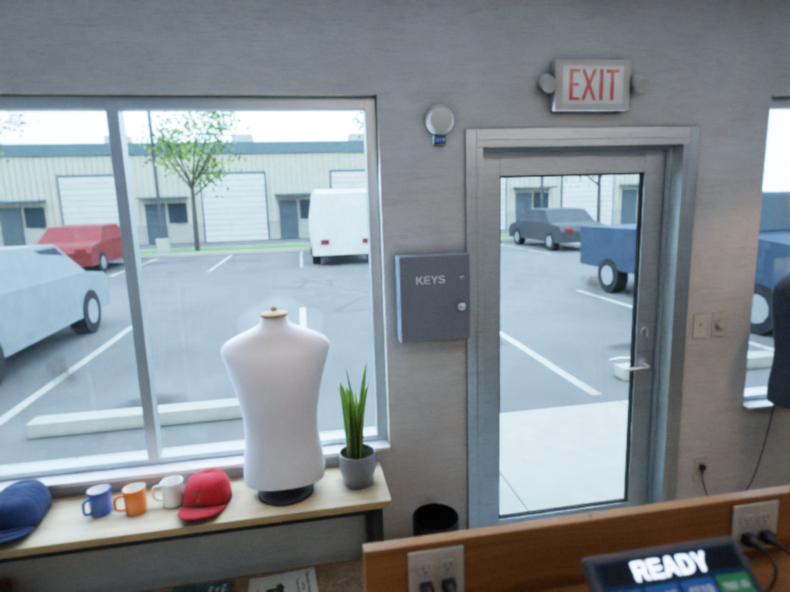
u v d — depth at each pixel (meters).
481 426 2.376
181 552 2.240
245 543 2.284
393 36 2.042
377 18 2.020
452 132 2.144
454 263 2.145
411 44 2.058
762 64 2.333
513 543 1.085
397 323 2.221
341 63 2.025
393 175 2.131
